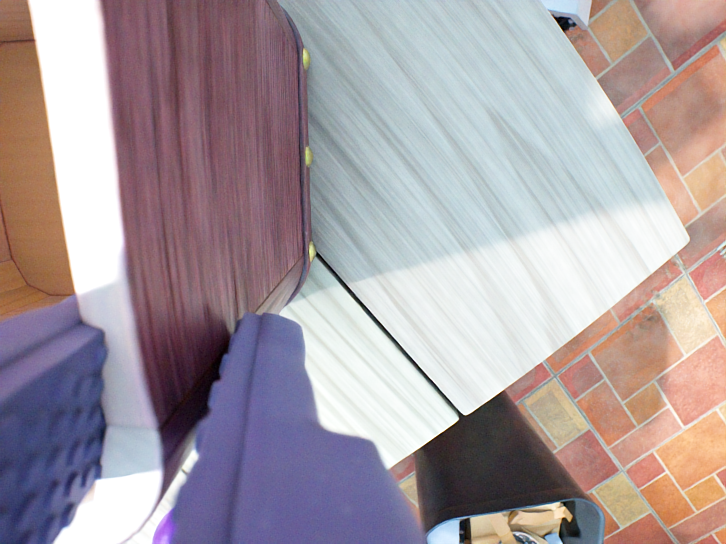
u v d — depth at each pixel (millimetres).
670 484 1096
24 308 155
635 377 1004
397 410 190
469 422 769
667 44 789
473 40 147
